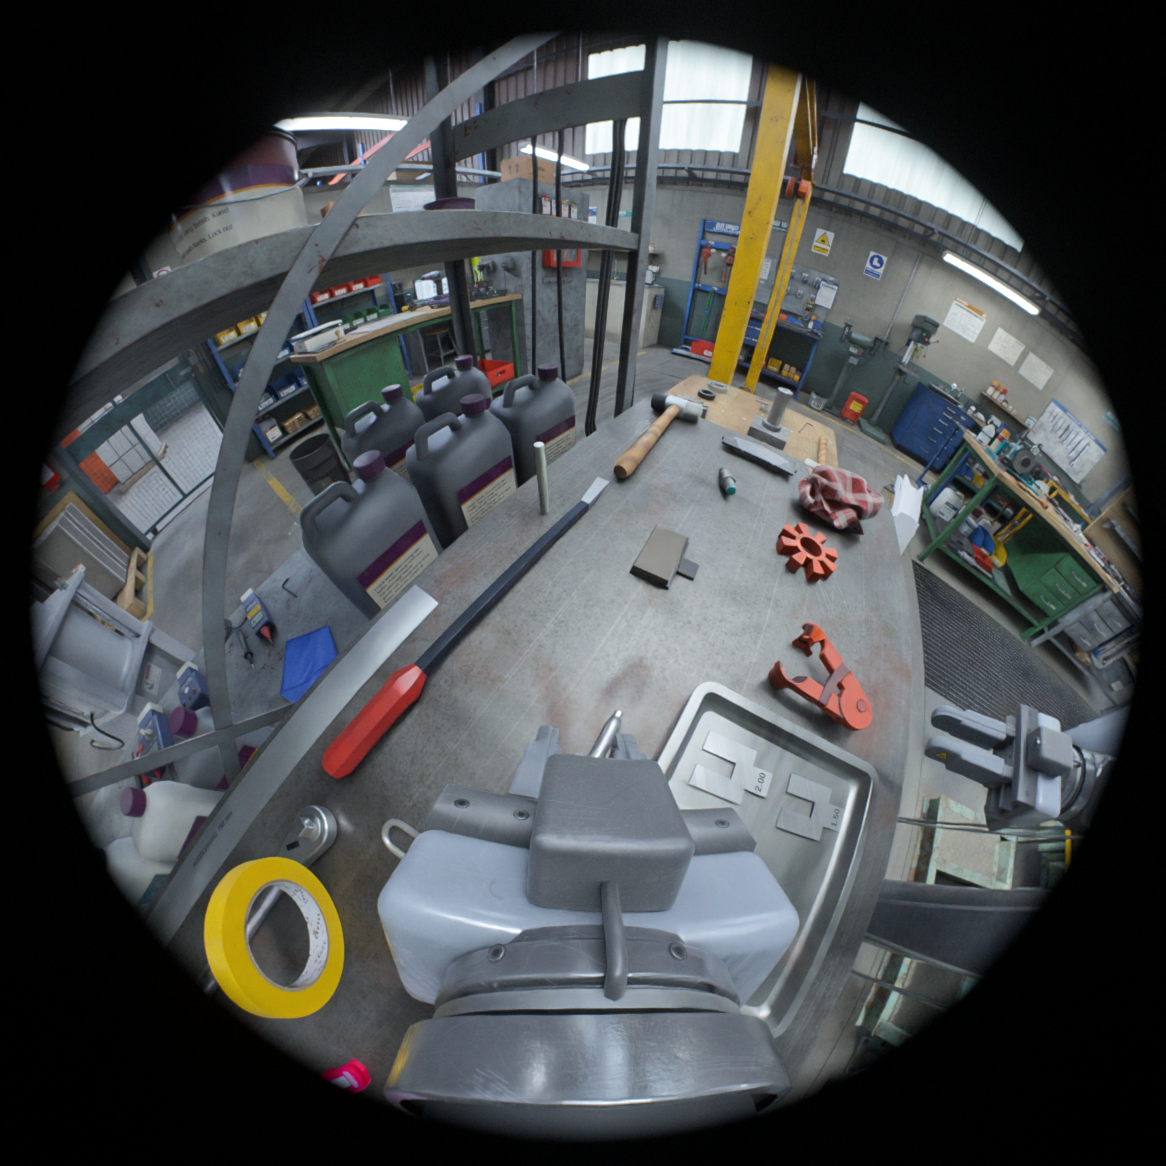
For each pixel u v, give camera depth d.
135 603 1.044
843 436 2.694
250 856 0.149
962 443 2.382
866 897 0.152
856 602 0.344
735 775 0.229
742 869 0.057
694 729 0.257
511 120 0.242
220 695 0.182
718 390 0.972
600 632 0.313
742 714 0.256
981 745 0.148
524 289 1.818
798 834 0.197
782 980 0.120
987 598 1.461
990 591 1.508
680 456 0.507
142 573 1.318
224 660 0.182
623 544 0.382
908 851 0.681
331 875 0.161
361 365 1.325
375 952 0.130
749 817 0.210
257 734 0.283
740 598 0.342
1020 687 1.027
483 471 0.511
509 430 0.575
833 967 0.119
